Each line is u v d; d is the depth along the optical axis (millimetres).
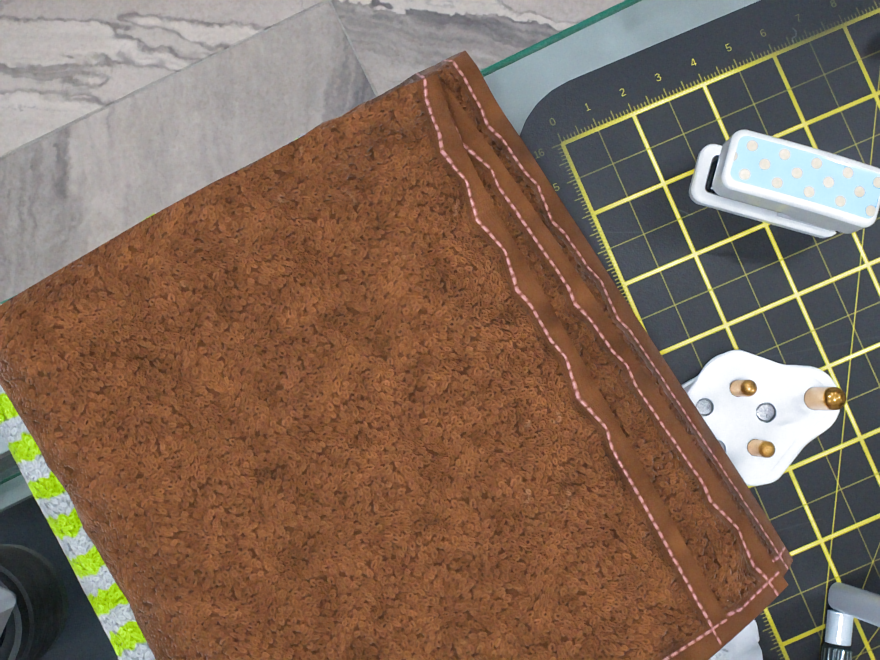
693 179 405
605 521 344
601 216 409
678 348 407
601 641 342
